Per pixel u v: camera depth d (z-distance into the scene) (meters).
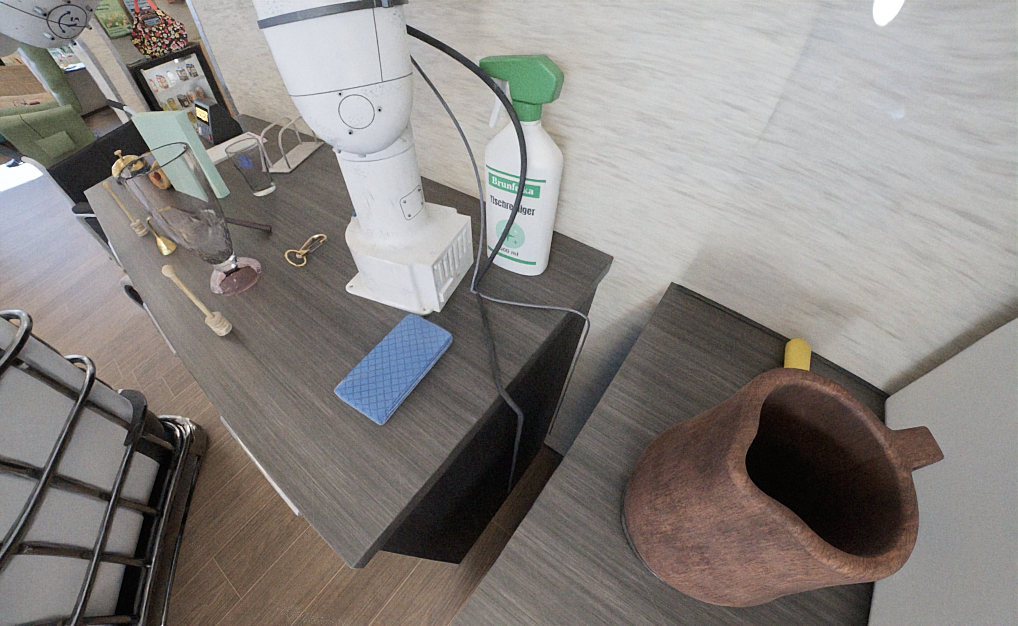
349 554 0.257
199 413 1.257
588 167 0.421
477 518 0.776
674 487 0.182
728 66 0.264
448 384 0.354
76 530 0.645
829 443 0.177
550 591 0.247
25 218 2.295
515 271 0.456
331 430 0.320
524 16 0.334
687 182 0.360
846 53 0.204
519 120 0.311
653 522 0.199
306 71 0.161
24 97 3.077
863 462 0.157
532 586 0.249
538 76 0.277
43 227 2.177
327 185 0.600
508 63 0.279
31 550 0.530
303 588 0.932
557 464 1.190
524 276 0.456
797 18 0.209
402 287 0.383
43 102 2.925
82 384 0.738
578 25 0.312
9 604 0.499
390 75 0.178
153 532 0.881
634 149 0.371
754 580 0.147
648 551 0.211
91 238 2.025
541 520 0.278
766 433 0.215
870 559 0.110
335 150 0.218
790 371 0.163
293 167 0.640
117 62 1.938
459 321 0.406
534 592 0.246
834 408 0.165
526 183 0.348
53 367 0.657
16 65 3.352
